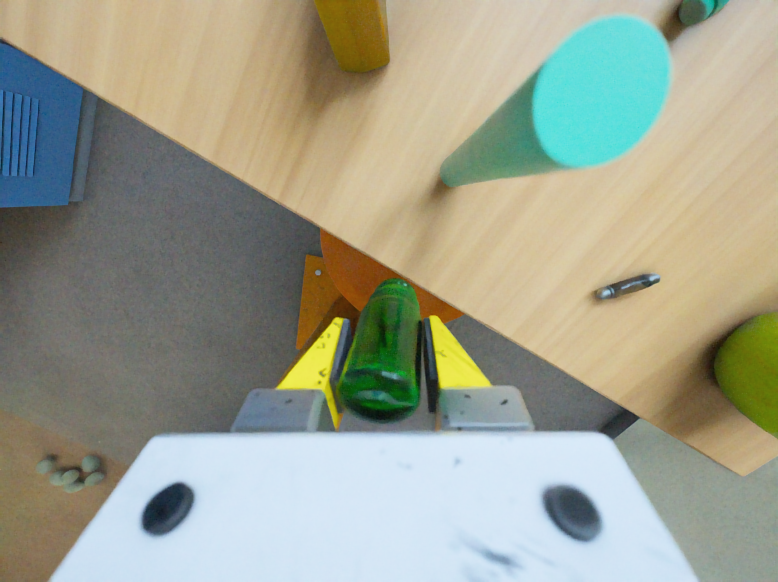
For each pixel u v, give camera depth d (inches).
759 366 5.71
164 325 43.00
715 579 25.60
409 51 5.28
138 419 50.44
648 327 6.82
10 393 50.53
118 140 34.12
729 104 5.21
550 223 6.16
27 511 63.13
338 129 5.82
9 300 43.49
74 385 48.70
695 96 5.20
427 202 6.19
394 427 46.71
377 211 6.34
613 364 7.24
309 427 2.35
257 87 5.67
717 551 26.31
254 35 5.37
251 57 5.50
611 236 6.16
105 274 40.67
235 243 37.59
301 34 5.31
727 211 5.82
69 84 28.82
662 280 6.41
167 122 6.01
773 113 5.20
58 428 52.82
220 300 40.77
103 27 5.50
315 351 3.22
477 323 39.06
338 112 5.71
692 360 7.04
